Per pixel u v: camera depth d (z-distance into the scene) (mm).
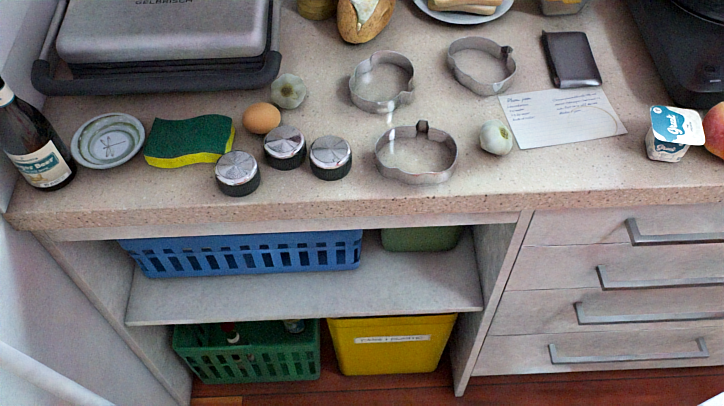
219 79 776
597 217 873
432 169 808
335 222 857
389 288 1152
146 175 810
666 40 853
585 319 1083
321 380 1561
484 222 872
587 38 950
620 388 1537
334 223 859
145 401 1274
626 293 1081
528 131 842
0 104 686
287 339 1621
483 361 1333
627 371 1561
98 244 1026
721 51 839
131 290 1159
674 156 792
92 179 807
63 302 937
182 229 857
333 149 788
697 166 804
